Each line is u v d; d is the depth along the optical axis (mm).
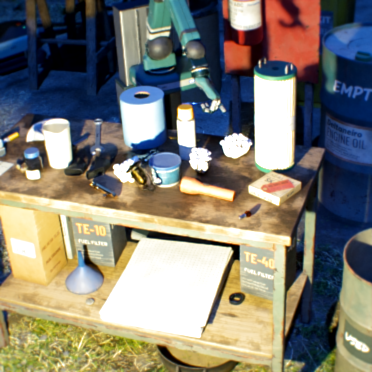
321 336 3303
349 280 2728
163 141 3056
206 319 2948
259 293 3113
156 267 3238
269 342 2899
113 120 5126
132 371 3191
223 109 2840
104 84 5615
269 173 2770
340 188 3968
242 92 5381
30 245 3158
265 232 2519
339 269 3683
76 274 3207
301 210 2619
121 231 3386
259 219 2583
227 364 3092
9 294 3218
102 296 3181
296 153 2937
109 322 3047
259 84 2675
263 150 2792
